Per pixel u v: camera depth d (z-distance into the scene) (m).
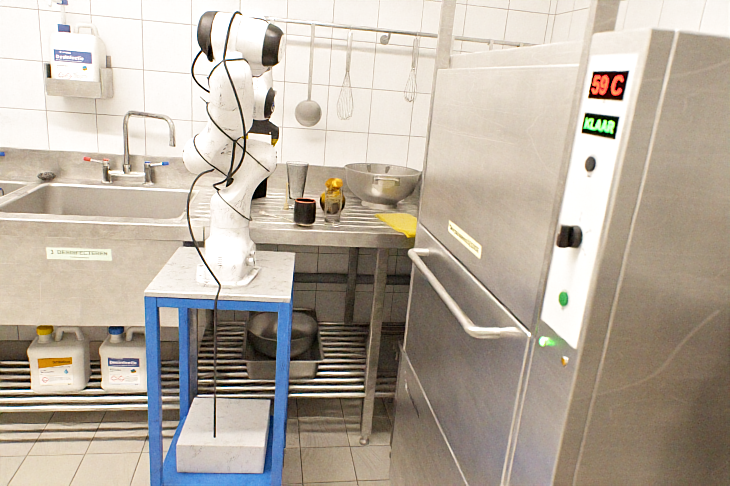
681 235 0.741
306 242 1.908
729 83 0.687
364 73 2.501
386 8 2.434
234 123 1.401
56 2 2.105
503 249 1.035
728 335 0.802
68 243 1.801
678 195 0.722
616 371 0.790
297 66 2.448
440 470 1.344
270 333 2.485
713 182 0.724
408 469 1.631
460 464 1.212
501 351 1.024
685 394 0.823
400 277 2.775
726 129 0.705
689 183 0.719
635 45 0.675
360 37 2.453
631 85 0.679
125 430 2.199
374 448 2.219
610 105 0.720
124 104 2.384
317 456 2.143
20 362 2.259
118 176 2.448
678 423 0.837
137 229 1.806
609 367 0.786
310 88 2.374
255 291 1.491
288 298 1.472
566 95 0.833
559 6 2.521
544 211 0.887
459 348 1.243
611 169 0.713
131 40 2.316
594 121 0.753
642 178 0.709
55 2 2.099
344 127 2.558
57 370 2.034
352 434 2.295
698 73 0.677
